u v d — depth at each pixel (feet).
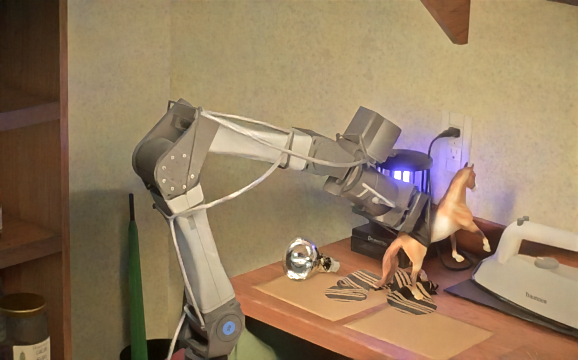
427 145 8.978
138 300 10.089
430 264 8.640
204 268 6.683
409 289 8.105
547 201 8.427
